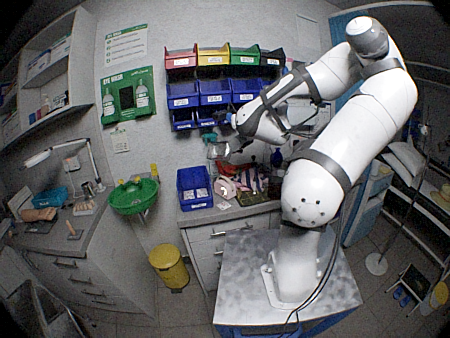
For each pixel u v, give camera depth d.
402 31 0.543
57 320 0.309
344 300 0.320
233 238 0.624
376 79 0.179
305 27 0.826
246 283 0.443
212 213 0.722
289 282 0.359
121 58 0.673
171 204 1.143
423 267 0.727
